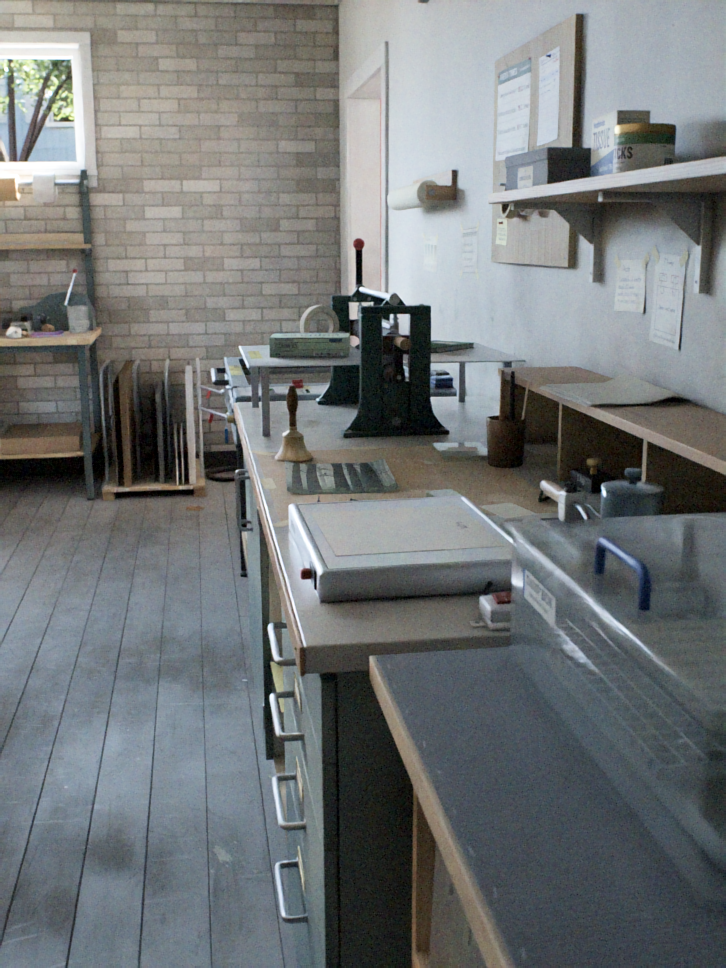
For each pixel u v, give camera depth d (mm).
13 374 6243
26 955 2057
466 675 1138
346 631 1280
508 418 2242
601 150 1921
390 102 4632
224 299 6338
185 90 6043
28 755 2879
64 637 3750
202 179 6166
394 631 1279
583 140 2384
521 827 840
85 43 5886
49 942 2097
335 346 2682
